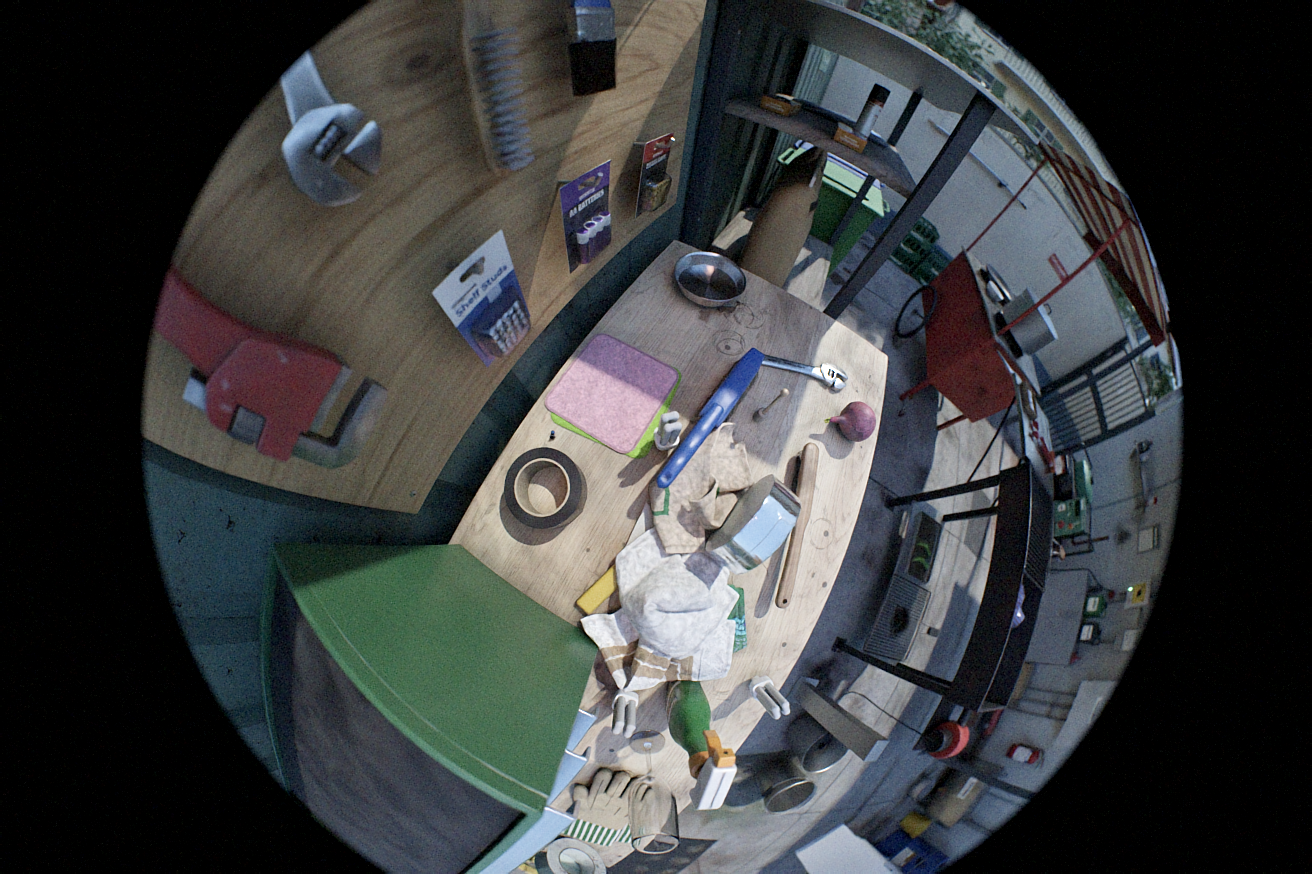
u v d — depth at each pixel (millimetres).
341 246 97
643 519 421
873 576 1260
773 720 990
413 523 327
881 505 1391
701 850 572
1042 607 864
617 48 141
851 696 1027
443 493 403
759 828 659
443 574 270
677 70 226
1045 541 451
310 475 136
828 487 465
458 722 101
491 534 398
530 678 196
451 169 137
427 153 109
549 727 145
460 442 373
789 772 758
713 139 437
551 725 148
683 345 527
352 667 76
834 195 973
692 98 346
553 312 398
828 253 1138
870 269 521
